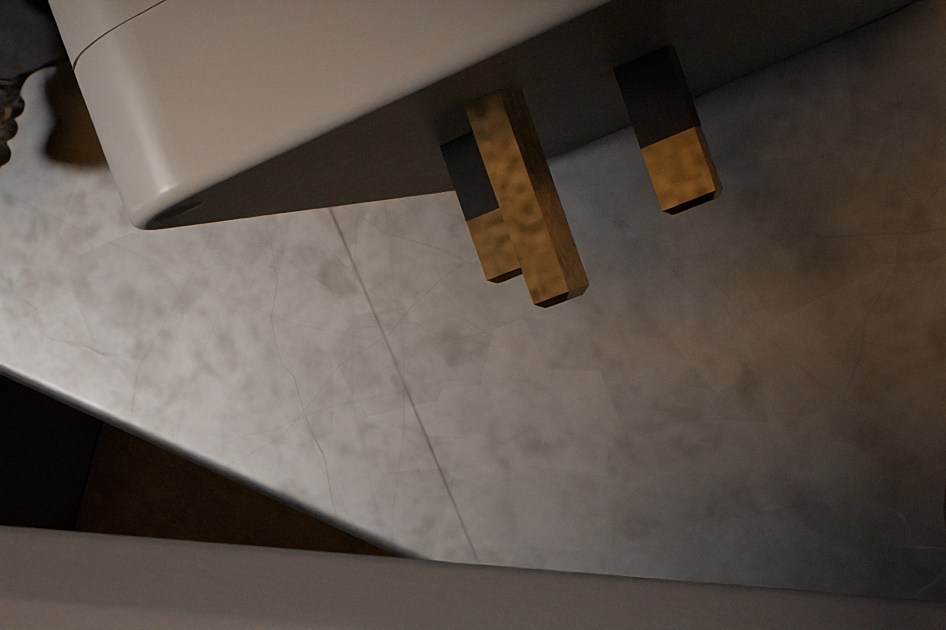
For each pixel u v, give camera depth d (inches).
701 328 10.91
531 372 11.47
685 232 10.82
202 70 6.74
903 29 10.01
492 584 2.15
